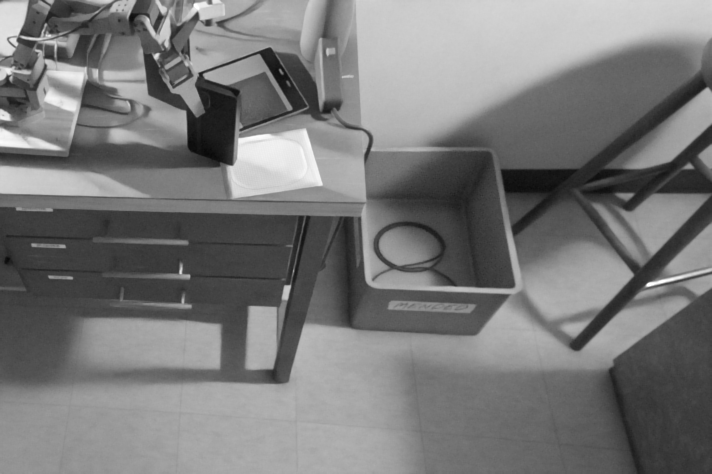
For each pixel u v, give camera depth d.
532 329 1.904
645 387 1.653
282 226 1.197
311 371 1.897
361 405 1.840
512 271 1.711
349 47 1.241
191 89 1.012
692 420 1.502
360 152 1.128
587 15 1.589
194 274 1.374
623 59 1.684
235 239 1.247
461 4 1.582
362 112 1.888
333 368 1.896
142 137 1.186
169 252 1.309
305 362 1.911
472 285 1.942
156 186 1.133
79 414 1.896
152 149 1.172
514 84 1.768
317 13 1.150
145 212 1.199
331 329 1.952
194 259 1.323
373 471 1.757
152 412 1.880
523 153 1.979
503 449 1.760
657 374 1.613
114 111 1.217
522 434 1.774
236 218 1.189
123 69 1.268
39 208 1.220
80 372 1.956
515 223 1.968
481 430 1.786
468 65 1.726
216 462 1.800
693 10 1.566
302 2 1.307
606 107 1.813
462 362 1.875
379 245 2.030
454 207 2.070
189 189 1.124
